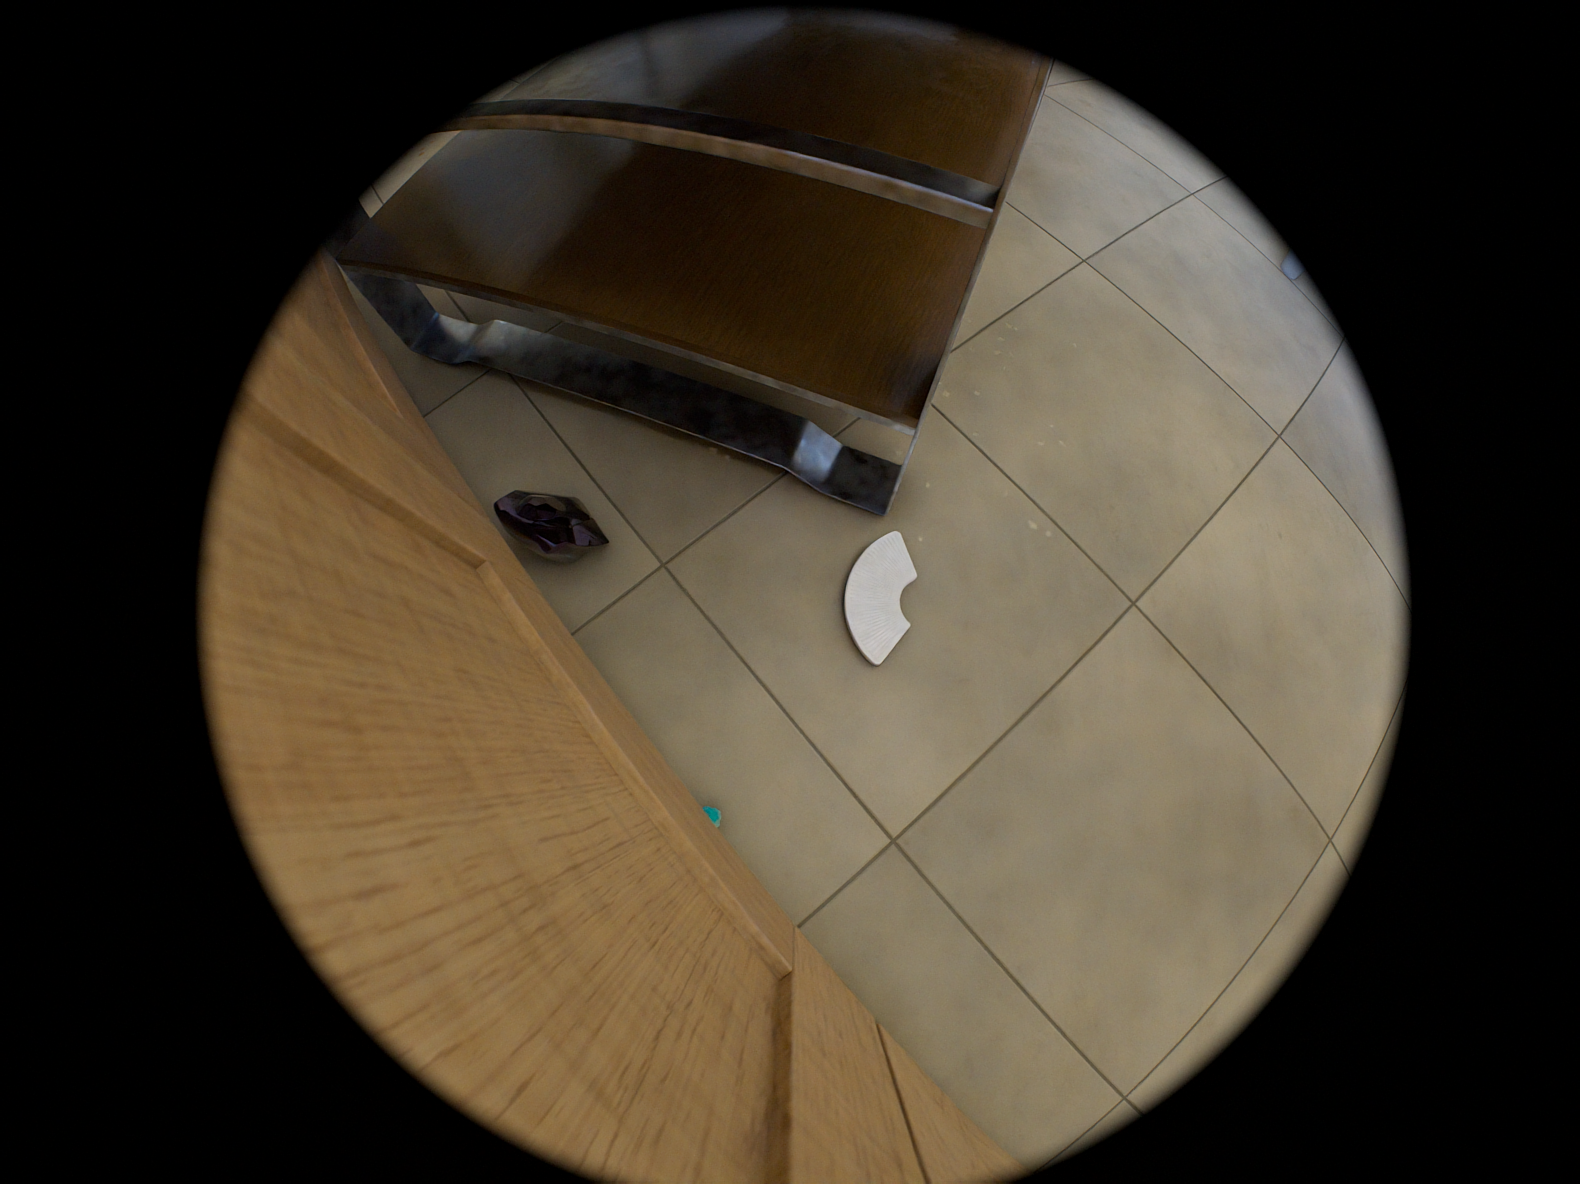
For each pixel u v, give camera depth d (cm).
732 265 40.2
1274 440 55.9
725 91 47.3
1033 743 46.7
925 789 45.6
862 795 45.4
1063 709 47.5
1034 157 68.2
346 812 8.5
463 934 9.0
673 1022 12.9
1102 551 51.7
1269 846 44.1
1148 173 68.8
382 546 17.9
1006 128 46.3
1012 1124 38.0
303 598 11.4
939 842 44.5
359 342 32.7
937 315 39.1
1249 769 46.1
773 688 47.8
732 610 49.6
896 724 47.1
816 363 37.7
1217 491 53.8
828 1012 21.7
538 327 58.4
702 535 51.6
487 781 13.9
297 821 7.3
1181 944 42.0
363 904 7.4
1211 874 43.6
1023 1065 39.5
